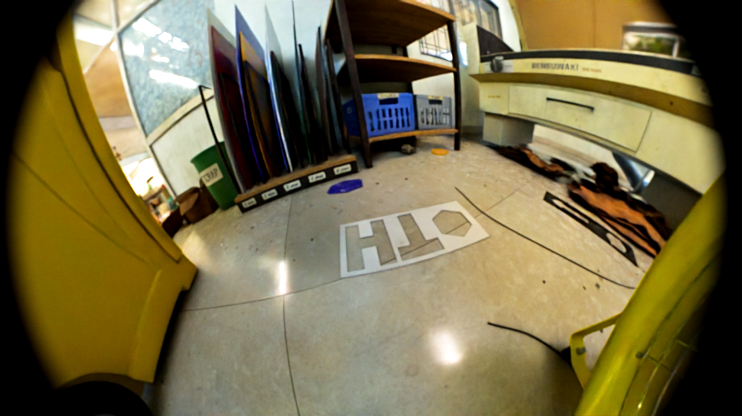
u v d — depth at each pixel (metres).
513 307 0.136
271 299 0.223
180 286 0.184
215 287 0.237
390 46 0.673
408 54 0.737
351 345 0.157
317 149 0.928
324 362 0.136
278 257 0.312
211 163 0.469
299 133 0.851
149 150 0.383
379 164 0.696
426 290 0.211
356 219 0.387
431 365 0.116
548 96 0.258
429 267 0.244
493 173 0.496
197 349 0.102
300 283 0.252
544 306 0.107
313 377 0.117
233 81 0.345
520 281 0.162
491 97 0.596
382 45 0.659
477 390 0.068
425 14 0.281
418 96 0.582
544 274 0.146
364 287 0.235
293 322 0.188
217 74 0.229
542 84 0.254
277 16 0.321
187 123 0.537
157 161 0.485
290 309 0.208
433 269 0.239
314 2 0.324
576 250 0.134
